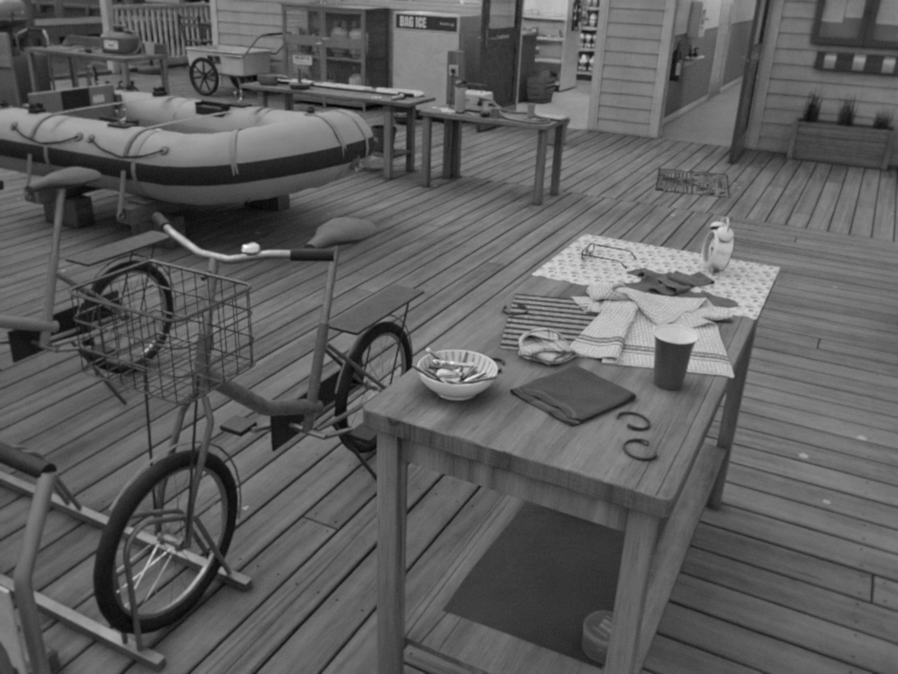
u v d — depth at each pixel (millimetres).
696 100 11696
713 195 6922
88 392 3423
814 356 4000
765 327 4322
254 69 10999
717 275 2429
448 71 6890
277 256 2021
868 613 2375
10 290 4435
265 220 5805
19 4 8479
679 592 2427
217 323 4126
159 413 3285
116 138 4940
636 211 6370
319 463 2994
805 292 4826
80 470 2900
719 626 2307
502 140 8883
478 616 1974
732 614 2351
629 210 6398
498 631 1932
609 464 1469
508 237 5633
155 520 2055
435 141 8699
